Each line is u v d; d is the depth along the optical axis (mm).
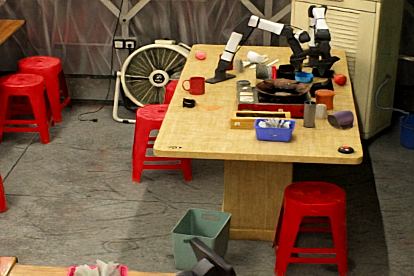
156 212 5244
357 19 5914
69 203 5334
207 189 5547
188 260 4585
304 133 4583
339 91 5203
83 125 6522
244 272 4621
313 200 4470
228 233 4758
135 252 4799
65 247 4835
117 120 6577
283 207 4721
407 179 5725
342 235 4514
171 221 5141
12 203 5319
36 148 6108
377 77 6046
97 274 2983
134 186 5571
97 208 5280
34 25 8238
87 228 5044
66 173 5735
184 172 5623
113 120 6625
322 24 5362
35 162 5888
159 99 6482
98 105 6919
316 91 4919
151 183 5616
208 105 4950
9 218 5138
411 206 5362
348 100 5061
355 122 4740
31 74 6266
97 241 4905
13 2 8156
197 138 4499
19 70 6466
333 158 4310
